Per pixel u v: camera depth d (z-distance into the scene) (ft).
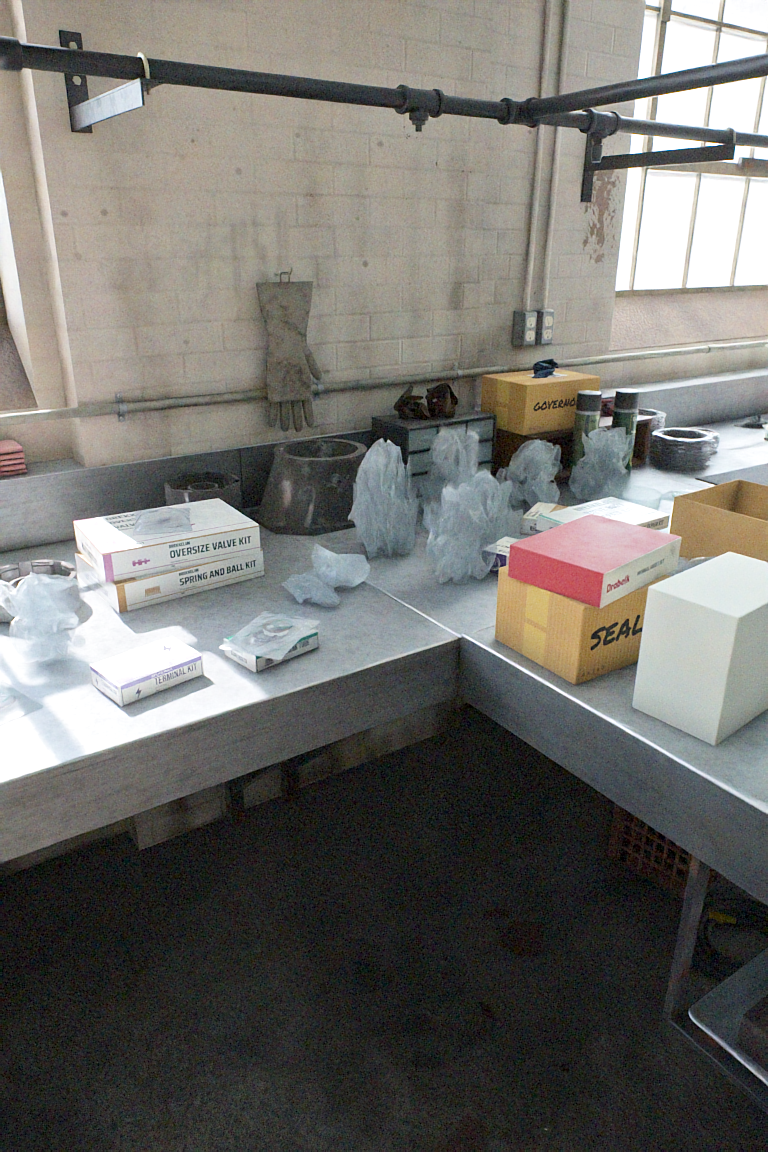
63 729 3.693
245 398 6.418
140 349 5.914
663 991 5.970
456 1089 5.272
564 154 7.907
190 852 7.294
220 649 4.420
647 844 7.127
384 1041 5.585
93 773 3.556
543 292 8.189
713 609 3.438
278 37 5.762
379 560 5.660
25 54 3.925
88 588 5.180
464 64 6.641
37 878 6.987
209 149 5.742
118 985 5.991
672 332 9.827
